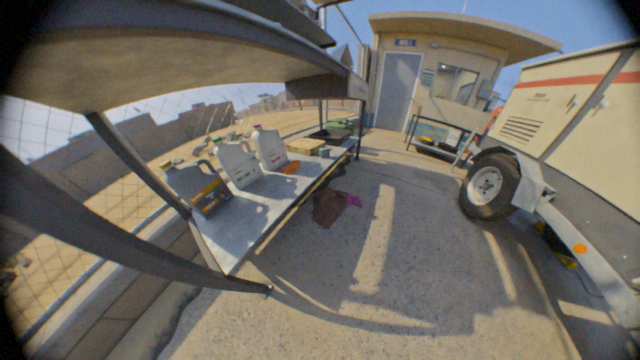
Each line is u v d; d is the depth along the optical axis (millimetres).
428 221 732
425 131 2485
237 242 339
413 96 2112
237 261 292
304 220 768
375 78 2218
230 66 235
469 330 240
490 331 200
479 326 235
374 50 1763
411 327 318
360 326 350
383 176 1159
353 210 830
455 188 1032
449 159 1700
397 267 528
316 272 529
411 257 559
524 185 288
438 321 309
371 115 2929
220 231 364
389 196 936
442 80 2555
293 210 831
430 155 1738
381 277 500
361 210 829
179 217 402
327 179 1112
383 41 1552
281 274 512
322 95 619
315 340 312
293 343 298
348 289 469
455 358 184
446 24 734
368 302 420
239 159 481
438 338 260
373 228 717
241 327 311
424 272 488
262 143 543
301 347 289
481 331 217
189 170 285
